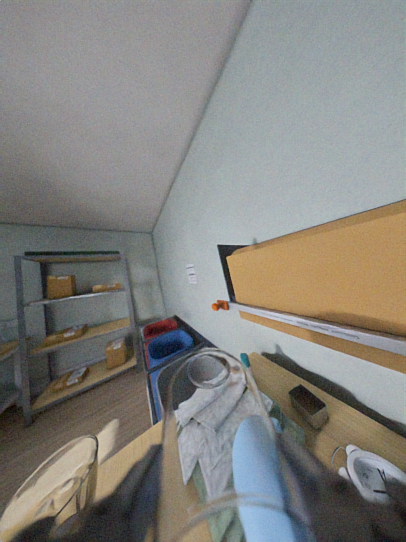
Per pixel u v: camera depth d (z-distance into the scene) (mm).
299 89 293
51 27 357
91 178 878
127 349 1600
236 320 585
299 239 197
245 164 439
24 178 816
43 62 411
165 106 552
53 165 754
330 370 313
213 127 548
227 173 514
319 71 263
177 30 384
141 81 475
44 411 1008
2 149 640
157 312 1886
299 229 329
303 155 302
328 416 254
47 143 638
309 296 196
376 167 220
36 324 1266
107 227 1676
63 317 1372
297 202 325
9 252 1265
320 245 177
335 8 235
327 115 261
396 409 236
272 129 352
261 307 273
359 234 146
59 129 588
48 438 820
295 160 317
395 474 165
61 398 1015
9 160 696
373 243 139
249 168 428
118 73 450
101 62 424
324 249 174
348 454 193
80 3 332
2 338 1148
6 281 1221
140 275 1862
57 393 1063
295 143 313
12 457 746
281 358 419
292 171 325
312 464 51
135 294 1779
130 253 1849
